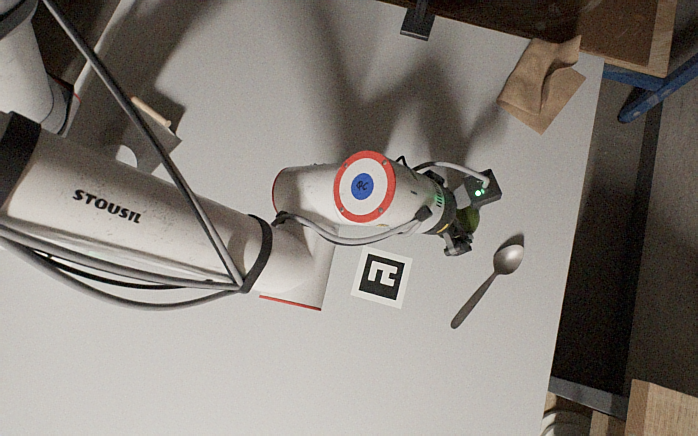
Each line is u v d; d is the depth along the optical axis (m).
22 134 0.241
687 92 1.358
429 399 0.616
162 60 0.775
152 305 0.323
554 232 0.682
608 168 1.499
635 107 1.447
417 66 0.767
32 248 0.256
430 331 0.642
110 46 0.784
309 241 0.450
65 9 1.702
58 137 0.268
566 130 0.730
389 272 0.666
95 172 0.272
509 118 0.737
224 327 0.646
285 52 0.777
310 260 0.444
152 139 0.261
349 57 0.773
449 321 0.646
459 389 0.620
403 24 0.778
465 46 0.778
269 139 0.730
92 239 0.282
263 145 0.727
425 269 0.667
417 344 0.637
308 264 0.440
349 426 0.607
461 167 0.489
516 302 0.653
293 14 0.800
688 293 1.095
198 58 0.775
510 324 0.644
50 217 0.256
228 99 0.752
